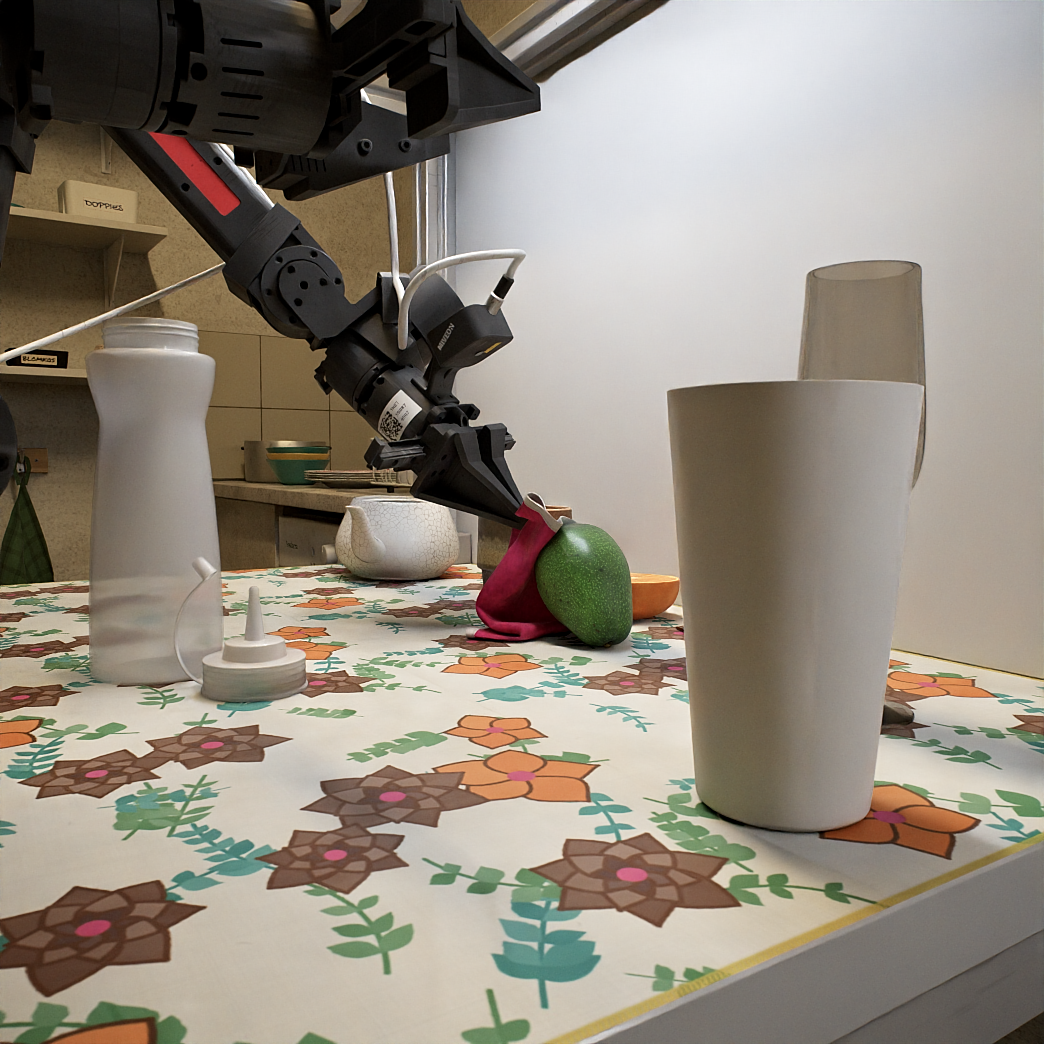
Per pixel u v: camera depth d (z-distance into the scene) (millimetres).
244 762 369
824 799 297
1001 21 519
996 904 282
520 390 964
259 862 278
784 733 295
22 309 2144
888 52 581
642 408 797
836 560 285
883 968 251
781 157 657
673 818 313
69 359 2207
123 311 797
